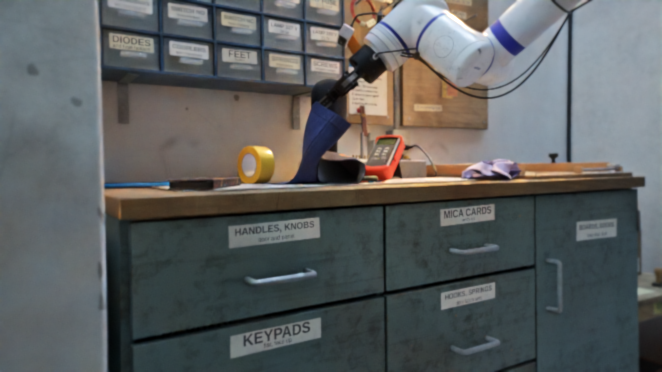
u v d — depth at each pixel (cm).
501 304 114.5
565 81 217.7
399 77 167.4
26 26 54.7
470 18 173.6
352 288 91.8
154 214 70.9
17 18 54.3
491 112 192.5
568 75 217.5
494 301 113.1
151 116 124.3
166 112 126.2
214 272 77.5
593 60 209.4
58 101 56.4
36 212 55.5
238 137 136.7
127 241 72.3
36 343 55.8
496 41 103.9
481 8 184.8
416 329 100.5
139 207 69.8
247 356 80.7
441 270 104.0
